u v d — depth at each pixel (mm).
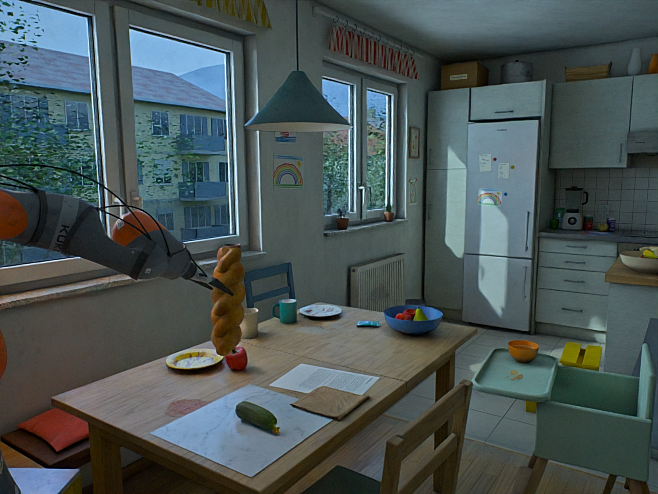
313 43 3357
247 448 1256
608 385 1806
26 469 1439
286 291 3200
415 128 4673
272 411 1451
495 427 2875
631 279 2487
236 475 1145
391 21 3780
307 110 1632
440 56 4918
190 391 1592
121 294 2324
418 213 4903
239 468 1170
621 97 4135
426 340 2065
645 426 1463
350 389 1598
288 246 3299
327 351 1944
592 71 4290
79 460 1847
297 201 3341
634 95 4084
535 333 4556
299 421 1391
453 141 4721
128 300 2357
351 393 1561
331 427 1360
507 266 4509
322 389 1588
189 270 1405
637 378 1763
